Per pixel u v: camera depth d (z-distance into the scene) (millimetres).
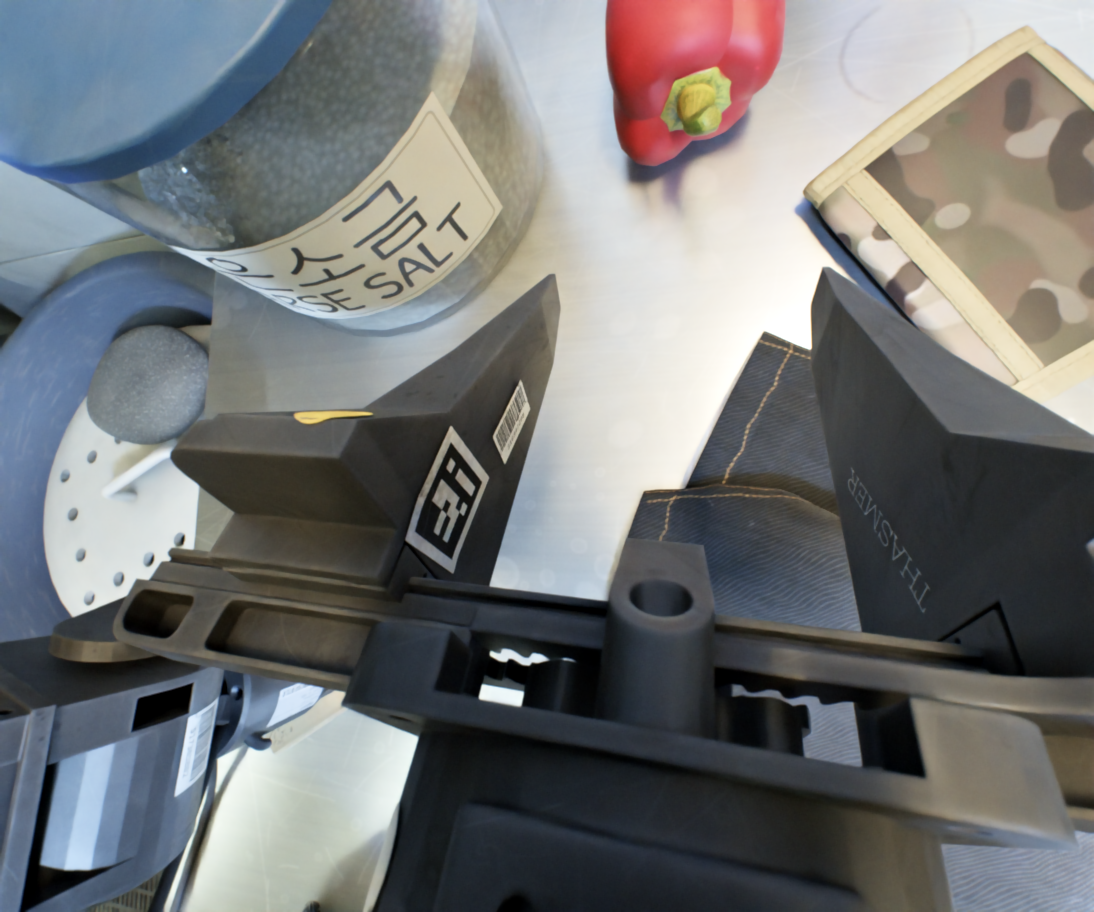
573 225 266
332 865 264
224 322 325
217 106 137
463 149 201
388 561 70
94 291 600
